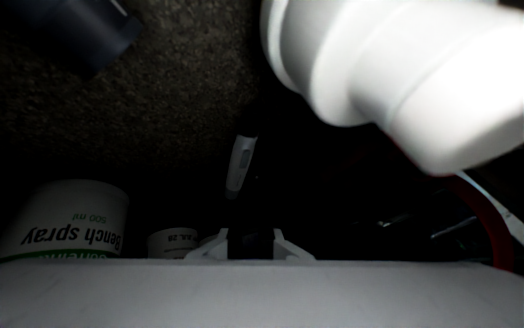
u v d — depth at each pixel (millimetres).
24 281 58
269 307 51
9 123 105
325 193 315
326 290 57
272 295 55
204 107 128
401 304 52
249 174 209
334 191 319
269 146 179
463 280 62
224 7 89
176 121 131
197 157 166
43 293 54
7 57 83
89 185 147
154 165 160
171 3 83
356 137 200
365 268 67
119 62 95
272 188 251
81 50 64
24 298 52
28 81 92
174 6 84
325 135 188
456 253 4039
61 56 88
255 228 353
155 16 85
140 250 254
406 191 478
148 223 240
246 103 134
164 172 170
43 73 91
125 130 127
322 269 66
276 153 191
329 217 487
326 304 52
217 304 51
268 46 60
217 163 179
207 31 94
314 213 390
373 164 212
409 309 51
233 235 109
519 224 2537
